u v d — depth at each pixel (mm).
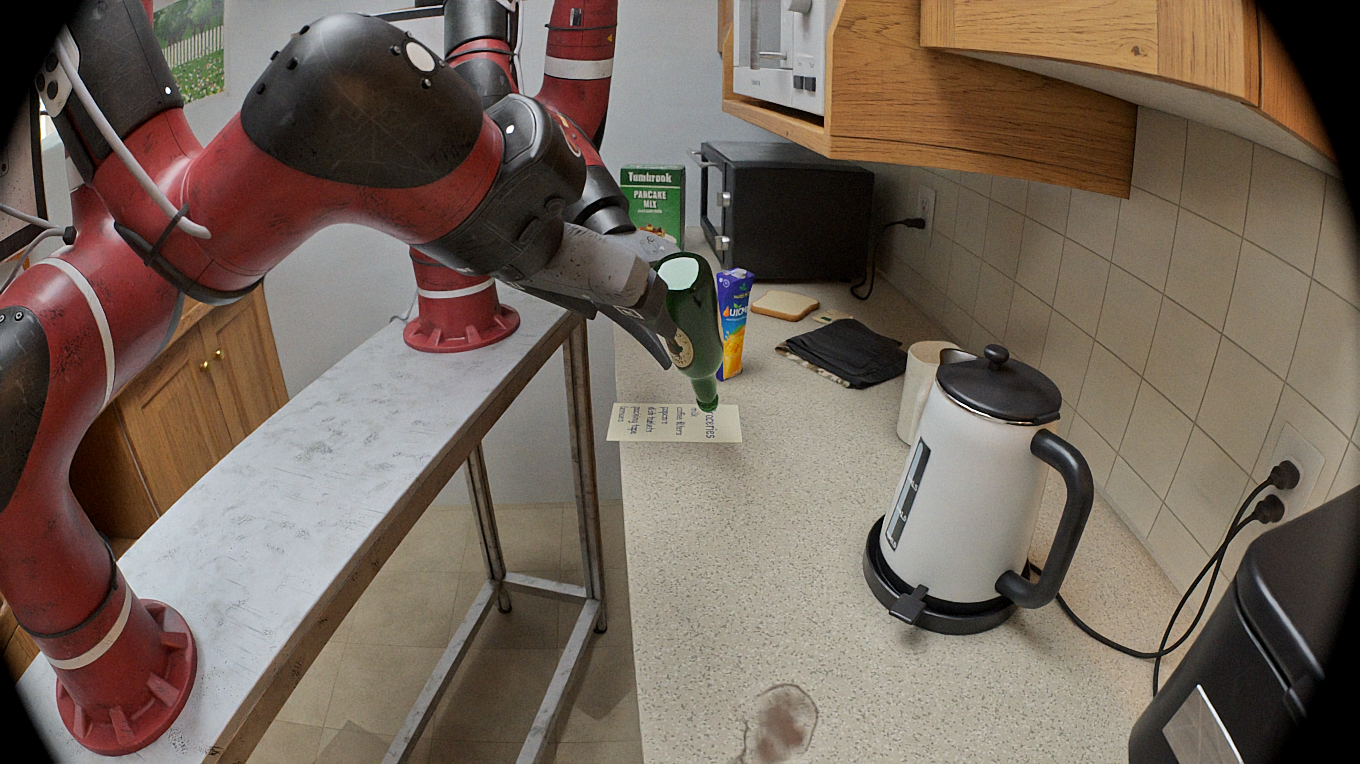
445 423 834
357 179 256
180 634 457
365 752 1282
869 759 434
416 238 318
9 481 236
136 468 1066
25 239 290
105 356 322
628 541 671
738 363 982
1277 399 402
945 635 542
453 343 1032
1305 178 318
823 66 589
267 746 1231
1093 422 736
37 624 281
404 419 842
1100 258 693
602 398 2020
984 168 594
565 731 1405
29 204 288
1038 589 470
